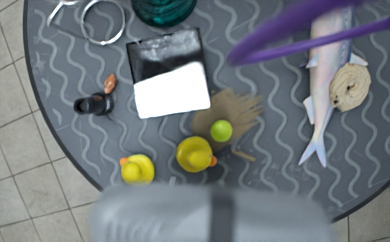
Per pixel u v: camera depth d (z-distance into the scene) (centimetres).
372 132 30.6
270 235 8.9
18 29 96.6
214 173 38.1
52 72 38.6
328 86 28.7
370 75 28.3
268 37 7.6
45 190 118.5
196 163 33.3
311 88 30.0
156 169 40.0
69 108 40.0
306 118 32.5
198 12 31.4
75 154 42.3
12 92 106.3
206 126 36.2
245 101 33.8
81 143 41.4
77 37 32.6
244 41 9.4
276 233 8.9
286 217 9.1
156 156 39.4
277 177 36.1
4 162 118.7
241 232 9.2
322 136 32.1
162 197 10.2
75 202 116.8
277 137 34.3
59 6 24.6
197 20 31.8
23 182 119.8
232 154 36.6
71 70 37.9
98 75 37.3
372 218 88.3
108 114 38.9
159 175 40.2
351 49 28.0
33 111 107.1
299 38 29.4
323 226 8.6
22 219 127.1
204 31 32.1
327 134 32.4
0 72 104.5
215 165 37.7
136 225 10.0
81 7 34.4
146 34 33.9
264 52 17.3
